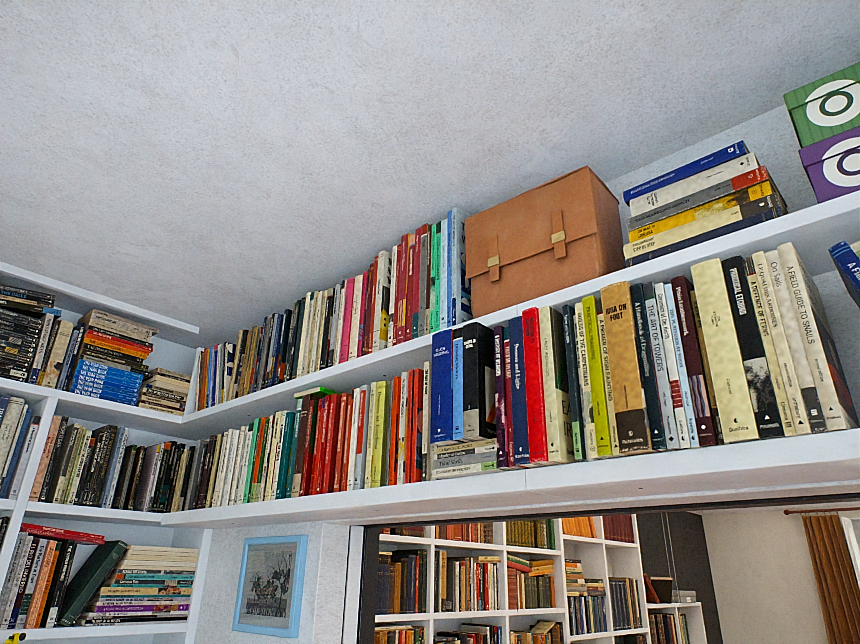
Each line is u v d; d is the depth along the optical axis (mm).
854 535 5250
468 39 950
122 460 1826
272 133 1160
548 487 940
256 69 1014
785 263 798
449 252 1294
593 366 925
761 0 878
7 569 1488
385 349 1332
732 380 786
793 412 731
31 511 1569
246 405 1711
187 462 1826
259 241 1535
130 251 1595
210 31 945
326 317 1548
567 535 3588
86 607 1603
